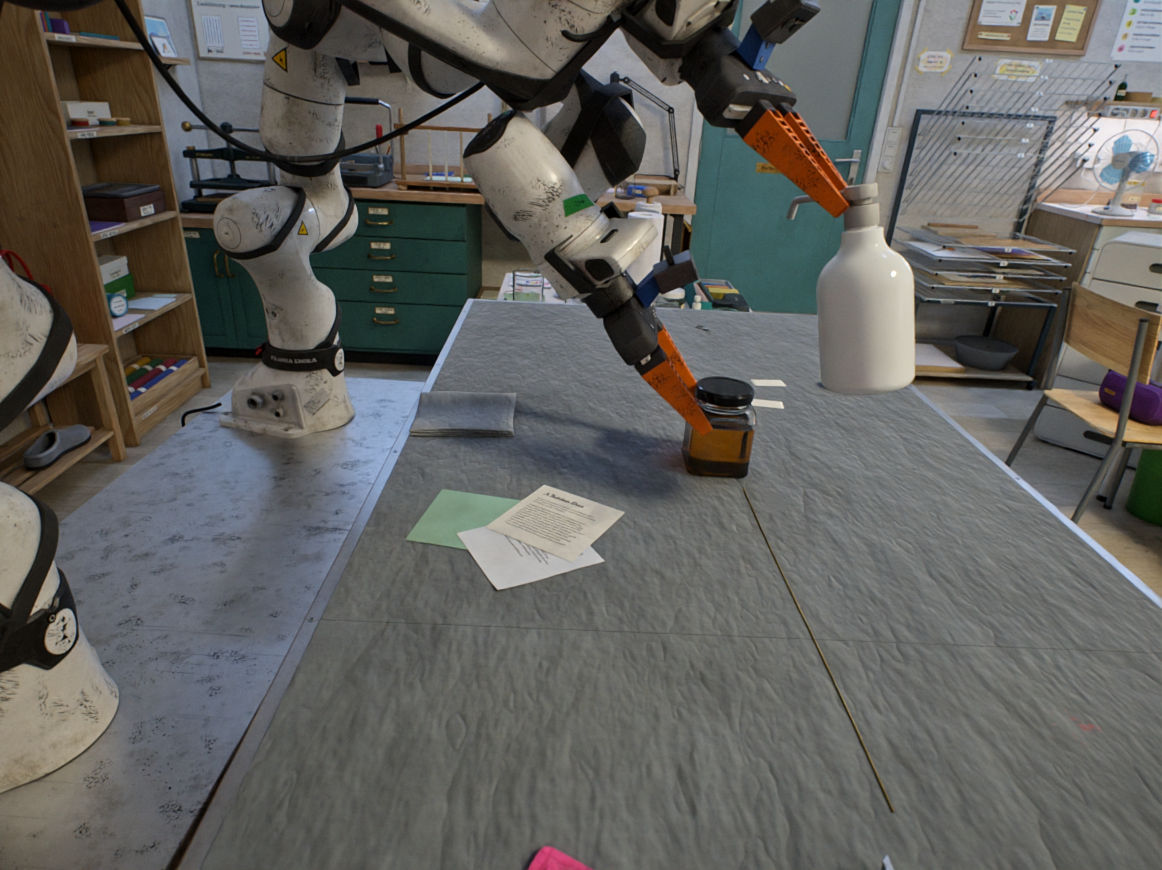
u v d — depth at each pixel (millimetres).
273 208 1036
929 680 543
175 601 808
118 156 2850
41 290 574
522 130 674
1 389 526
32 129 2258
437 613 586
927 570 674
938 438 948
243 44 3596
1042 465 2965
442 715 491
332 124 1032
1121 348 2091
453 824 419
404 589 612
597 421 946
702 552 683
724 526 727
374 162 3399
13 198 2349
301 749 461
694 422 780
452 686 515
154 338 3177
